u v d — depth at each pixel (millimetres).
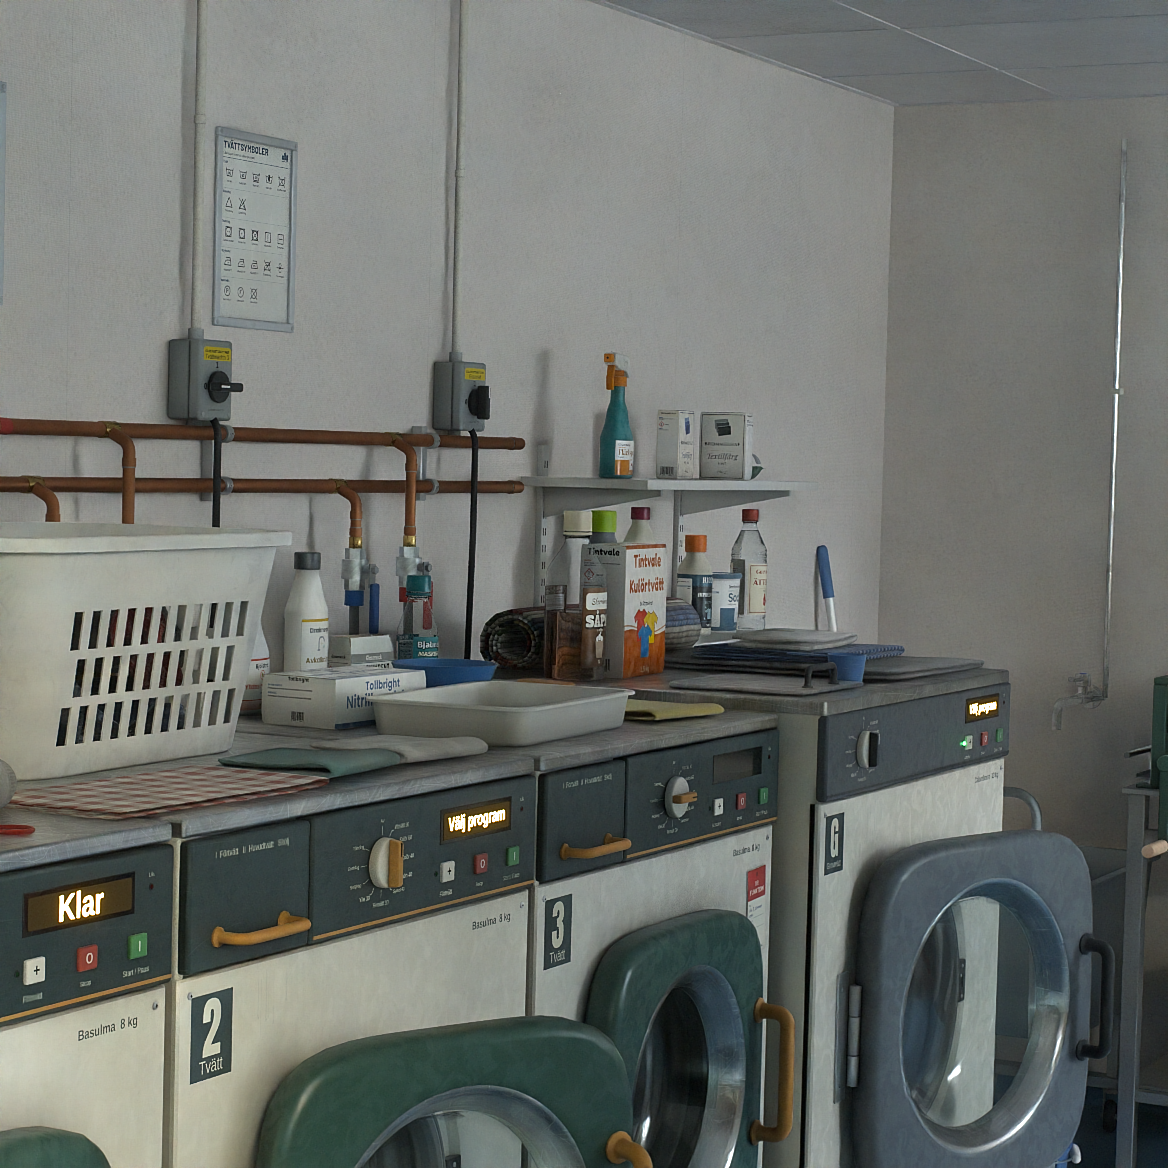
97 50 3941
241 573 3165
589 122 5293
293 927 2723
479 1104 2893
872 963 3986
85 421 3895
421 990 3039
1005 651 6610
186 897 2629
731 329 5917
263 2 4304
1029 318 6558
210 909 2659
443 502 4865
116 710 3145
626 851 3461
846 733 3941
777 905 3923
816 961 3900
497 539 5045
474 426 4827
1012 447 6587
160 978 2591
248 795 2796
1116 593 6478
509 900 3210
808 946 3902
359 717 3540
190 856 2628
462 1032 2855
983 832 4517
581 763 3351
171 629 3057
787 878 3914
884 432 6738
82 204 3926
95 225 3955
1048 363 6539
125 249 4019
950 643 6674
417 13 4714
